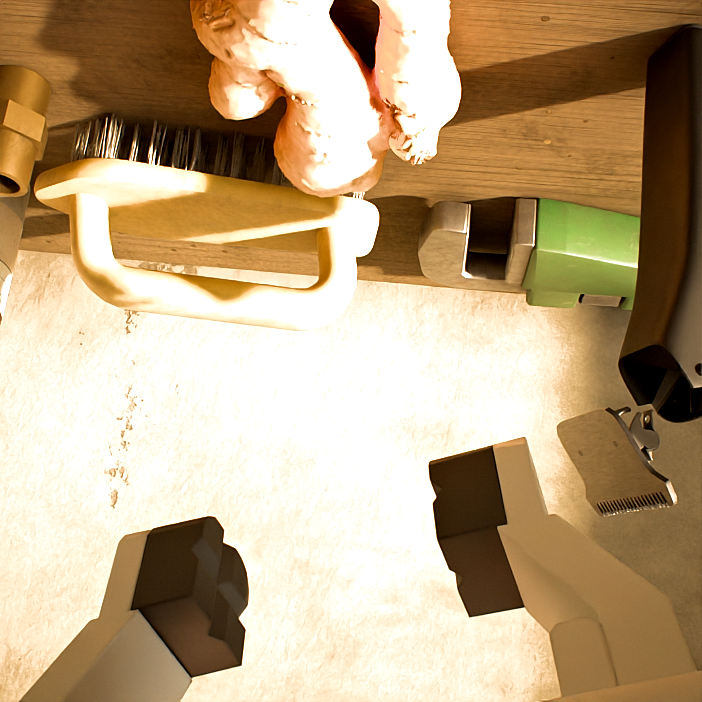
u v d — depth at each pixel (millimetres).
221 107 347
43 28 353
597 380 564
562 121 378
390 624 522
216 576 135
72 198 411
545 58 339
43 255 596
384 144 347
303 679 514
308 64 307
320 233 420
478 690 510
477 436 554
